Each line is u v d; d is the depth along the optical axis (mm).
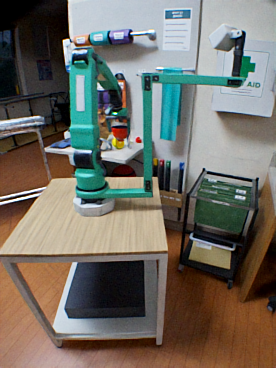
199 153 1509
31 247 686
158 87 1352
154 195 999
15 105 4627
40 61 4871
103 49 1330
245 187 1272
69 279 1278
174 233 1905
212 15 1047
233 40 616
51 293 1351
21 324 1154
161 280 779
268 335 1144
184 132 1450
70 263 1579
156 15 1123
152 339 1134
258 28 1007
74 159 754
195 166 1571
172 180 1680
